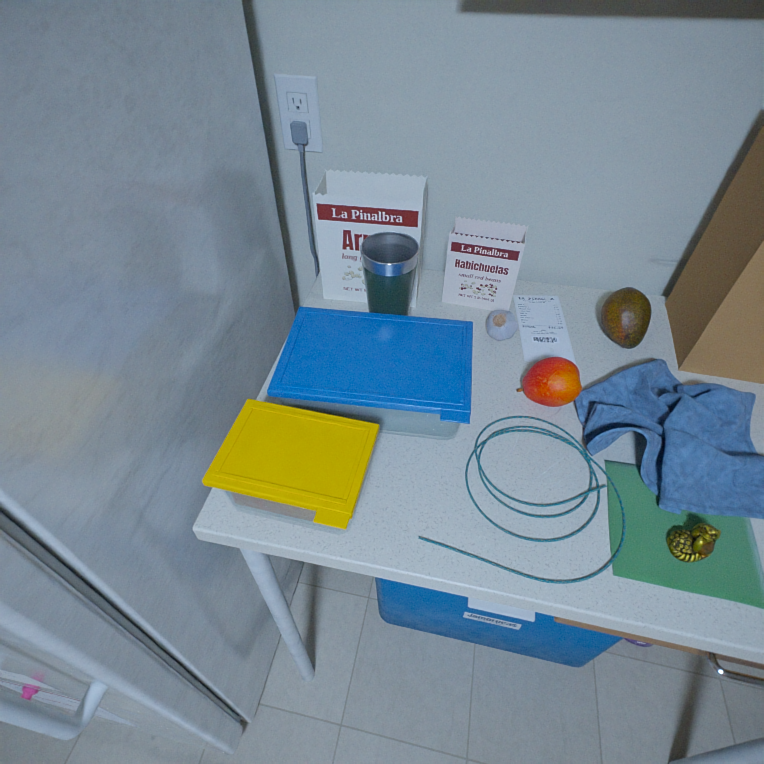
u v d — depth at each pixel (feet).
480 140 2.629
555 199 2.770
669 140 2.453
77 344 1.526
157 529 2.132
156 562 2.168
